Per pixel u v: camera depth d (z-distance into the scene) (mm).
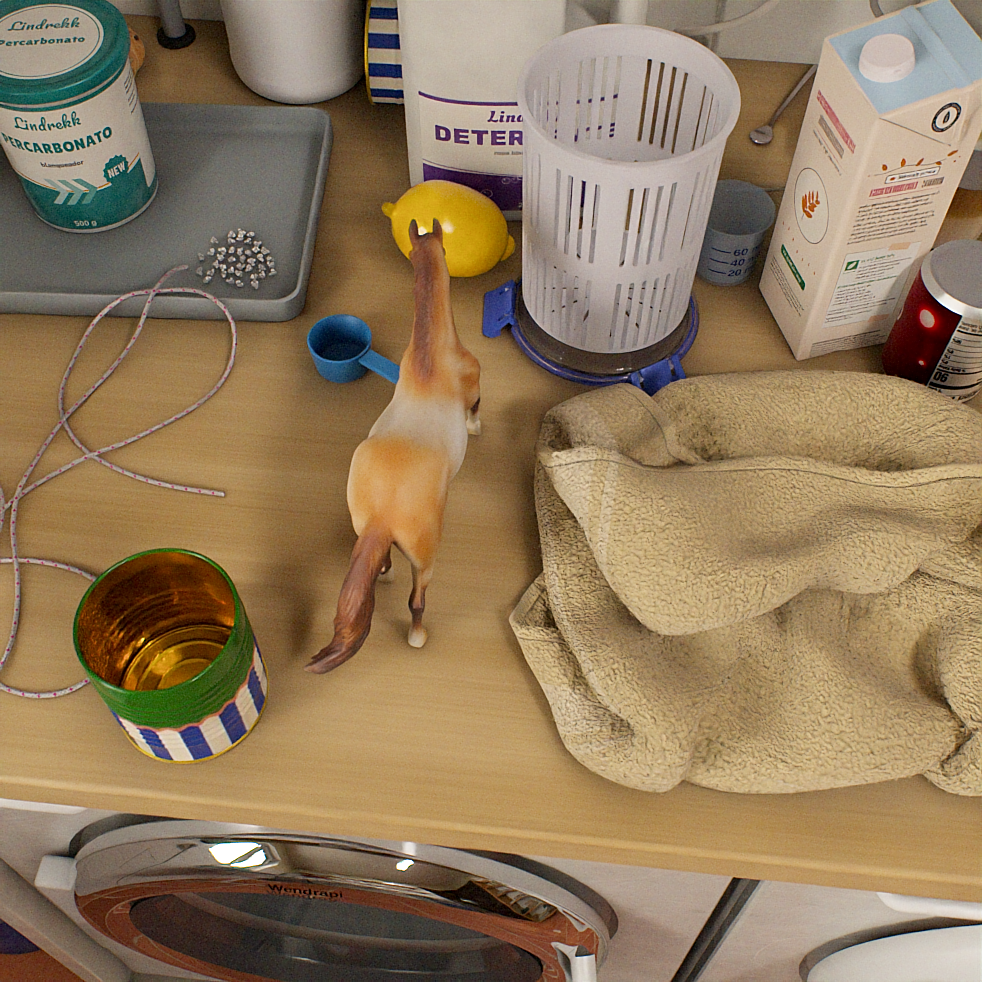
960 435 686
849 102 649
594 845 609
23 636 669
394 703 649
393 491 582
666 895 899
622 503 624
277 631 673
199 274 823
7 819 912
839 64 651
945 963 845
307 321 806
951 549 642
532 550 705
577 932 894
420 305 623
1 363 782
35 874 1046
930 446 687
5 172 882
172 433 751
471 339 798
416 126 805
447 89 767
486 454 744
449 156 812
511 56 743
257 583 690
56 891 962
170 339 795
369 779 624
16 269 826
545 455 641
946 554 641
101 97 765
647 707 591
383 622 677
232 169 886
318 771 627
